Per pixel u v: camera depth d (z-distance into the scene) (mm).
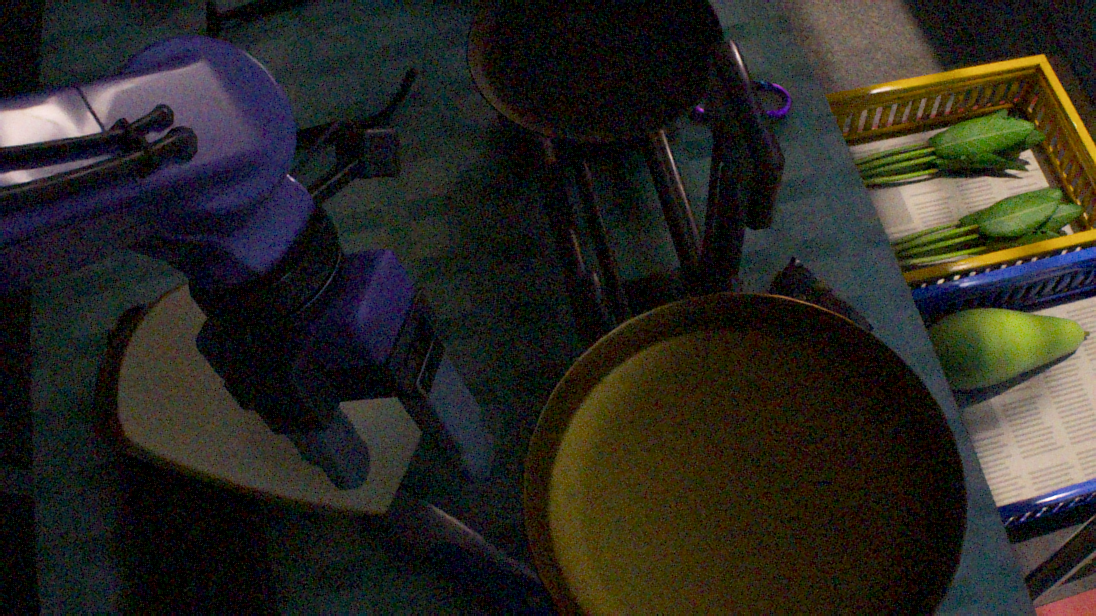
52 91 371
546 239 811
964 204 1528
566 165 840
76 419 760
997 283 1365
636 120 685
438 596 694
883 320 769
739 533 564
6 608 1234
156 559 704
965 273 1399
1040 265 1363
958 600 676
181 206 434
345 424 608
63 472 741
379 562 705
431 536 690
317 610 692
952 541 534
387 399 674
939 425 560
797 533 562
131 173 385
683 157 839
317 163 852
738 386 601
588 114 689
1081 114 1808
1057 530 1311
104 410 618
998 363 1330
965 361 1324
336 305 504
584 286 672
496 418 748
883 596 543
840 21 1917
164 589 663
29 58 1974
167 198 413
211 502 722
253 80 468
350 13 923
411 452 674
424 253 810
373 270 513
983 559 688
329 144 860
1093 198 1534
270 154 461
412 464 735
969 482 712
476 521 716
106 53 919
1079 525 1312
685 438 589
